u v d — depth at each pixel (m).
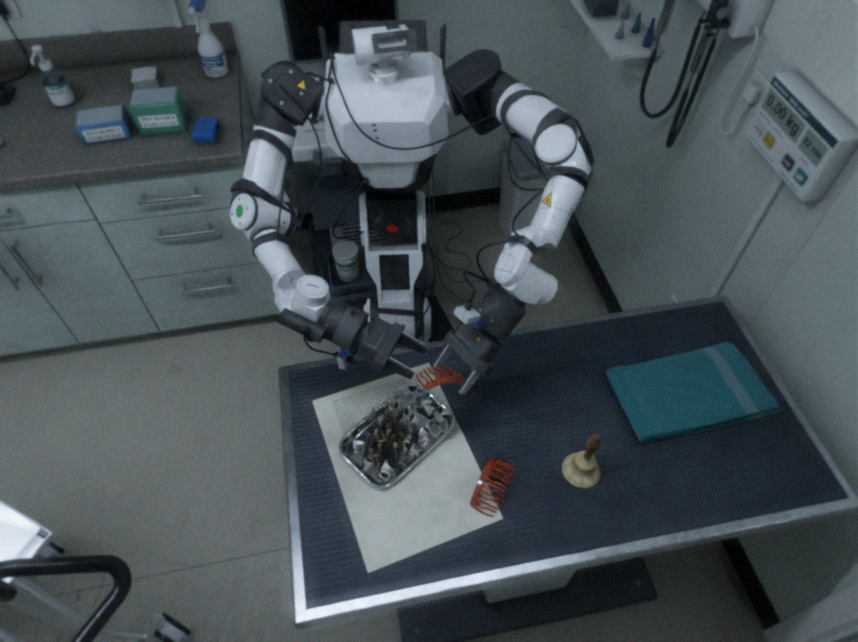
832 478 1.372
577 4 2.170
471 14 2.343
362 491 1.349
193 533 2.116
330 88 1.334
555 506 1.330
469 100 1.344
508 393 1.499
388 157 1.413
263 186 1.373
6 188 1.850
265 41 2.271
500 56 2.500
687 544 1.296
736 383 1.490
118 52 2.185
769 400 1.462
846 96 1.348
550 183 1.220
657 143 2.114
